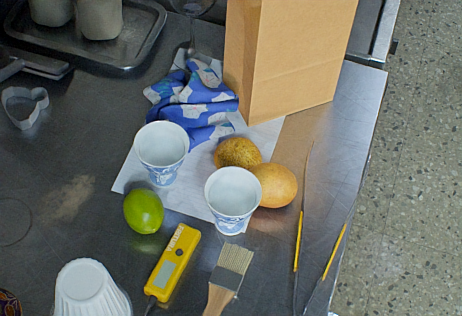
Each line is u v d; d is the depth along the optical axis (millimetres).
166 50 1258
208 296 991
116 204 1077
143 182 1101
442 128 2343
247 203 1037
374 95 1222
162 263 1005
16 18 1269
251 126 1171
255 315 988
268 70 1079
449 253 2082
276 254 1043
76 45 1254
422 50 2539
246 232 1061
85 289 881
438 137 2322
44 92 1177
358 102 1211
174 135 1073
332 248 1030
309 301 984
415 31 2591
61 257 1024
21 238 1038
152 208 1016
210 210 1009
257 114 1152
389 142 2301
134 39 1268
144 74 1224
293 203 1093
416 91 2428
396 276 2033
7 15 1262
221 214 979
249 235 1058
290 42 1051
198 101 1136
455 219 2149
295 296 986
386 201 2174
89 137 1145
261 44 1026
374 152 2276
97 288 883
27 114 1165
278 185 1042
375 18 1376
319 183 1115
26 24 1278
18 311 918
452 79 2467
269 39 1026
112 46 1257
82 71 1222
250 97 1117
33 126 1152
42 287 996
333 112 1196
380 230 2116
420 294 2005
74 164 1114
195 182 1105
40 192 1083
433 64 2503
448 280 2033
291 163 1134
